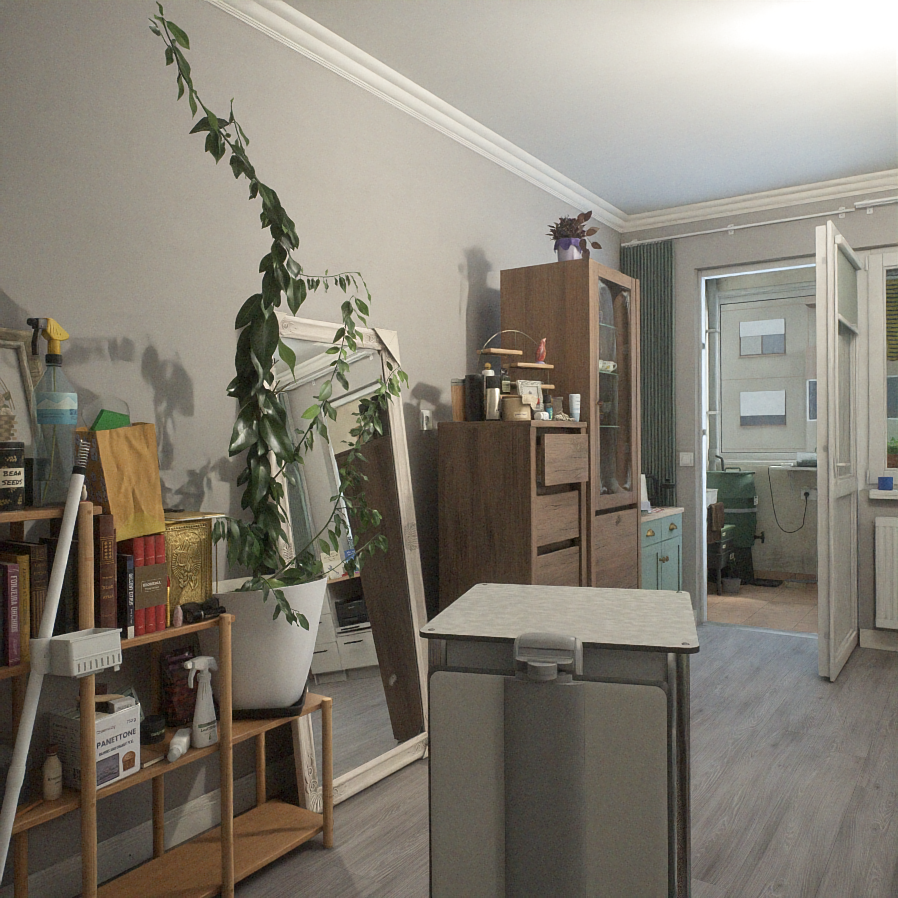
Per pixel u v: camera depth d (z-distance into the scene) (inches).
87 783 66.46
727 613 210.83
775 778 108.51
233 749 99.82
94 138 84.55
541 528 121.27
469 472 123.53
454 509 125.17
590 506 133.83
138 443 72.47
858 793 103.73
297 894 81.69
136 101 88.77
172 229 92.64
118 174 86.88
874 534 174.98
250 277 102.46
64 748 69.29
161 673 85.22
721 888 82.12
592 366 134.51
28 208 78.68
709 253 194.55
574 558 130.97
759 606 219.24
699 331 199.40
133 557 72.19
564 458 123.87
